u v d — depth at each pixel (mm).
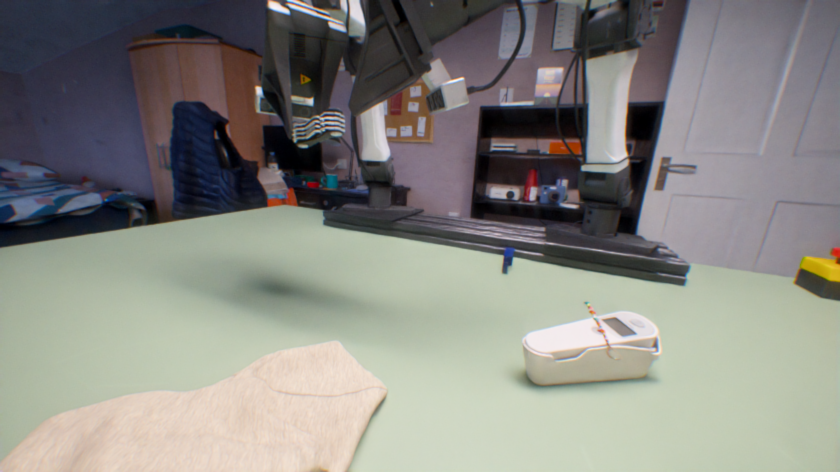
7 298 392
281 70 322
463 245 685
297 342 327
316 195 2144
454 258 621
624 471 204
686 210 1600
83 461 159
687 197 1591
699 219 1588
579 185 607
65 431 191
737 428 242
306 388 260
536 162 2087
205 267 520
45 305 379
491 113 1956
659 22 1679
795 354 343
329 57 339
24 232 1719
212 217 894
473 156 2253
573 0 420
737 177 1494
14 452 176
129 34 2995
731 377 301
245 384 243
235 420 212
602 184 572
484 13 324
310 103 420
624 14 450
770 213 1477
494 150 1899
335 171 2797
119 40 2980
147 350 304
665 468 207
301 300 419
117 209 2082
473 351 324
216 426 209
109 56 2984
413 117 2365
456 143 2284
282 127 2564
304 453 166
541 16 1895
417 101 2325
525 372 295
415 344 332
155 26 3046
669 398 270
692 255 1633
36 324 339
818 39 1298
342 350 300
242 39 2909
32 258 528
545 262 617
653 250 561
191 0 2946
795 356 339
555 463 208
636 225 1712
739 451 222
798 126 1377
